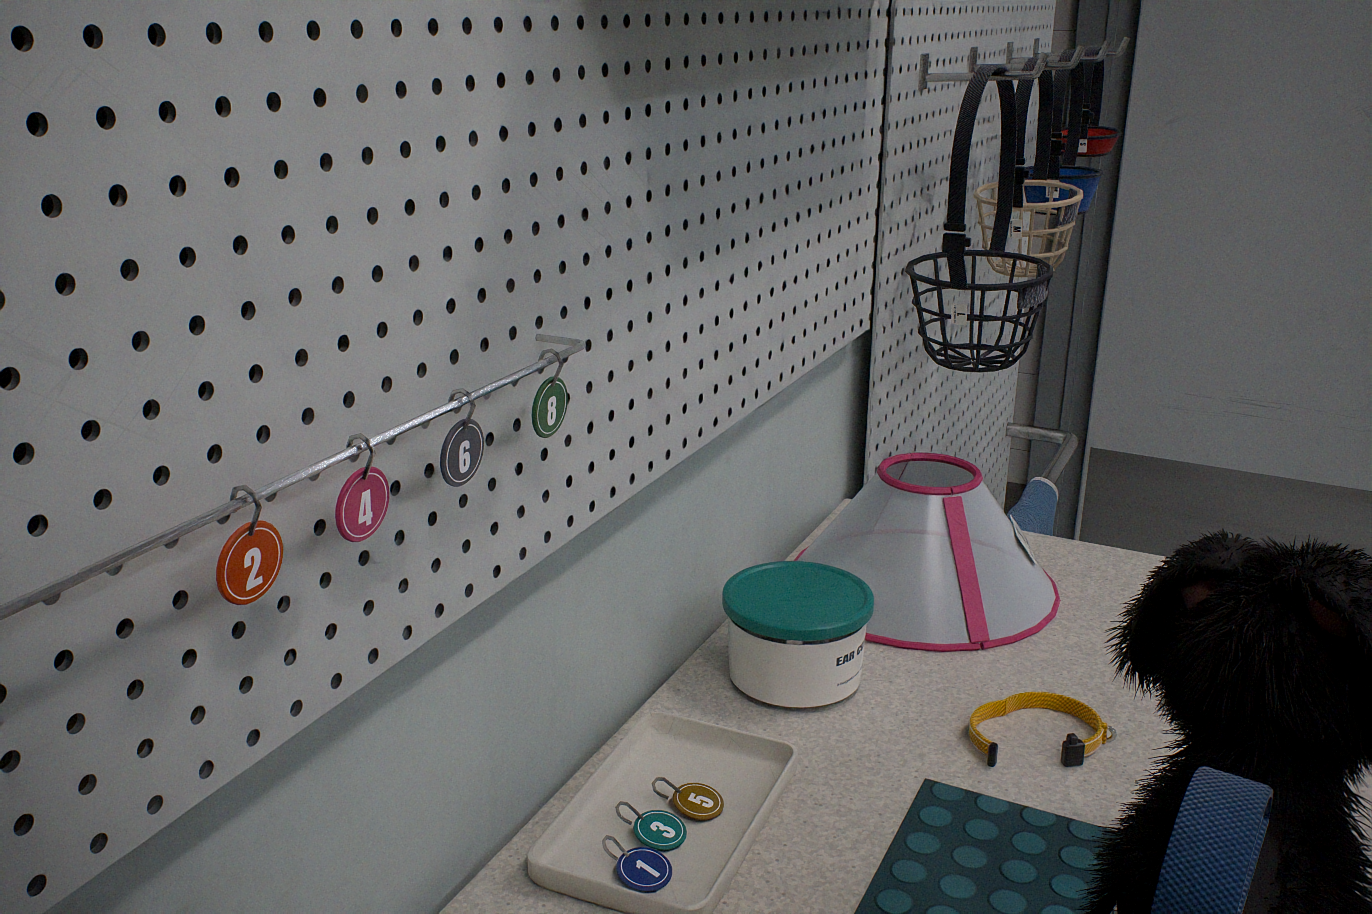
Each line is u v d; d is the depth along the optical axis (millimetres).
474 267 596
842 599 877
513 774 756
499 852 722
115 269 414
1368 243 2540
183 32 424
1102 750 823
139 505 439
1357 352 2611
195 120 434
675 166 770
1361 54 2446
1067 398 2958
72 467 412
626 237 728
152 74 416
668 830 729
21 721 409
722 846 723
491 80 585
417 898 682
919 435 1431
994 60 1470
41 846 425
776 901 684
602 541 813
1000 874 702
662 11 724
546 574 753
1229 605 479
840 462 1253
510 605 721
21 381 390
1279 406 2714
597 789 767
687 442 851
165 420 443
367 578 560
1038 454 3045
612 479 760
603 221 701
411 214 554
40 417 398
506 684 731
